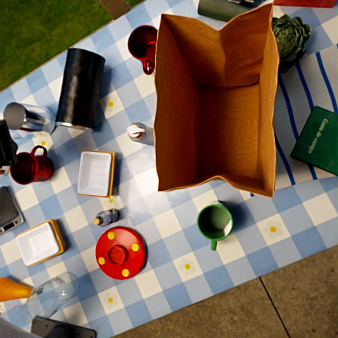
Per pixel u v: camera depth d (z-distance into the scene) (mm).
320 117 652
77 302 792
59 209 815
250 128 705
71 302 796
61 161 819
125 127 781
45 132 801
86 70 713
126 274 735
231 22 383
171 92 454
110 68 797
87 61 713
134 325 755
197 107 696
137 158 771
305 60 688
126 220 771
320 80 680
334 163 642
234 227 710
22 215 837
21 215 834
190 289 728
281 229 687
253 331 1400
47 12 1749
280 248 686
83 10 1697
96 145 797
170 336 1486
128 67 786
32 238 803
